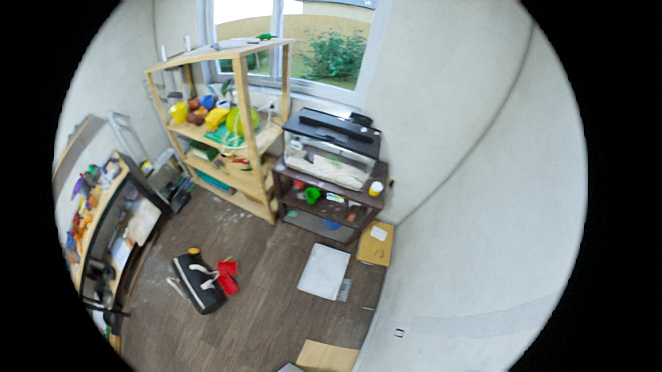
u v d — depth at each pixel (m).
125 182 0.650
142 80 0.739
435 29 0.373
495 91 0.405
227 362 0.594
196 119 0.844
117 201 0.803
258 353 0.730
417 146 0.850
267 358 0.714
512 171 0.363
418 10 0.339
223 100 0.969
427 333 0.446
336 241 1.431
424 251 0.886
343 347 0.847
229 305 0.948
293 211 1.429
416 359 0.365
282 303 1.048
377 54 0.637
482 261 0.400
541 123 0.179
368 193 0.860
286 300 1.069
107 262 0.436
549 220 0.127
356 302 1.108
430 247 0.841
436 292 0.584
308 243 1.392
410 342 0.498
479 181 0.586
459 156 0.763
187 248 1.145
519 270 0.193
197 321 0.766
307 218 1.428
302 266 1.262
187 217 1.323
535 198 0.215
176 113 0.813
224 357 0.620
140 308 0.560
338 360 0.763
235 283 1.077
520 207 0.287
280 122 0.975
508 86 0.336
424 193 1.087
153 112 1.057
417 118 0.732
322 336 0.906
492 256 0.356
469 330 0.250
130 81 0.602
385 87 0.683
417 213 1.194
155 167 1.096
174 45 0.687
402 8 0.362
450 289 0.503
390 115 0.784
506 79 0.322
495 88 0.395
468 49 0.356
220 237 1.289
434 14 0.319
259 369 0.624
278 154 1.323
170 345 0.475
